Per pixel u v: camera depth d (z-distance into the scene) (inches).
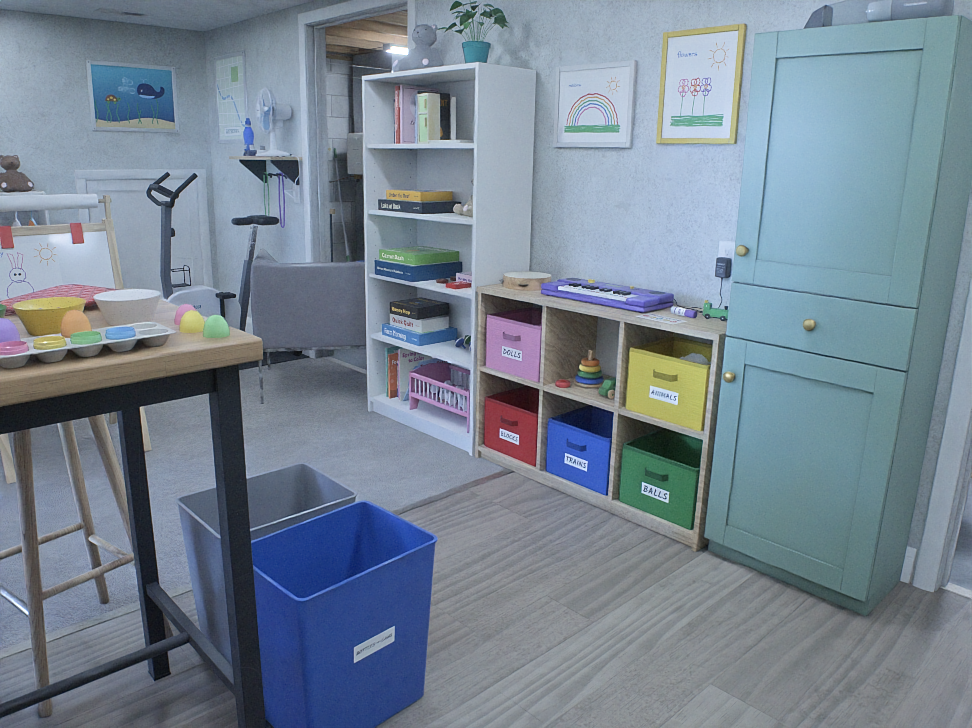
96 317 52.17
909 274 72.55
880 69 71.63
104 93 189.50
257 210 196.78
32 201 112.75
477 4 127.07
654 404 98.37
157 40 195.90
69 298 49.21
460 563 92.77
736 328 87.32
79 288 57.95
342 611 58.73
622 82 107.89
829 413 81.05
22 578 86.32
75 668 71.29
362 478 116.90
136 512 65.72
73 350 41.56
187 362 44.09
